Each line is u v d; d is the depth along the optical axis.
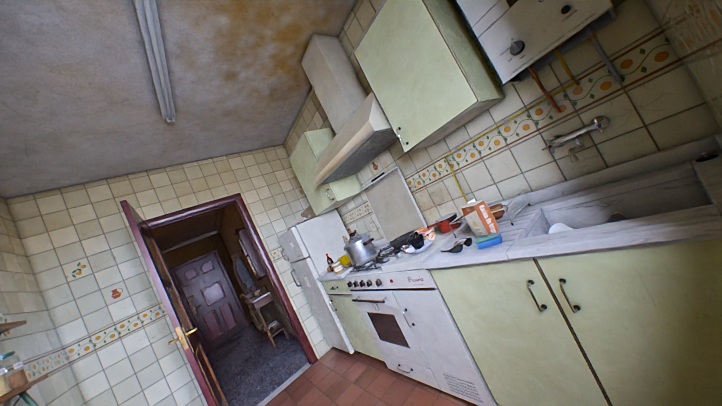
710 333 0.551
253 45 1.593
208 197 2.557
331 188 2.091
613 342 0.704
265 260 2.658
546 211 1.114
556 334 0.822
